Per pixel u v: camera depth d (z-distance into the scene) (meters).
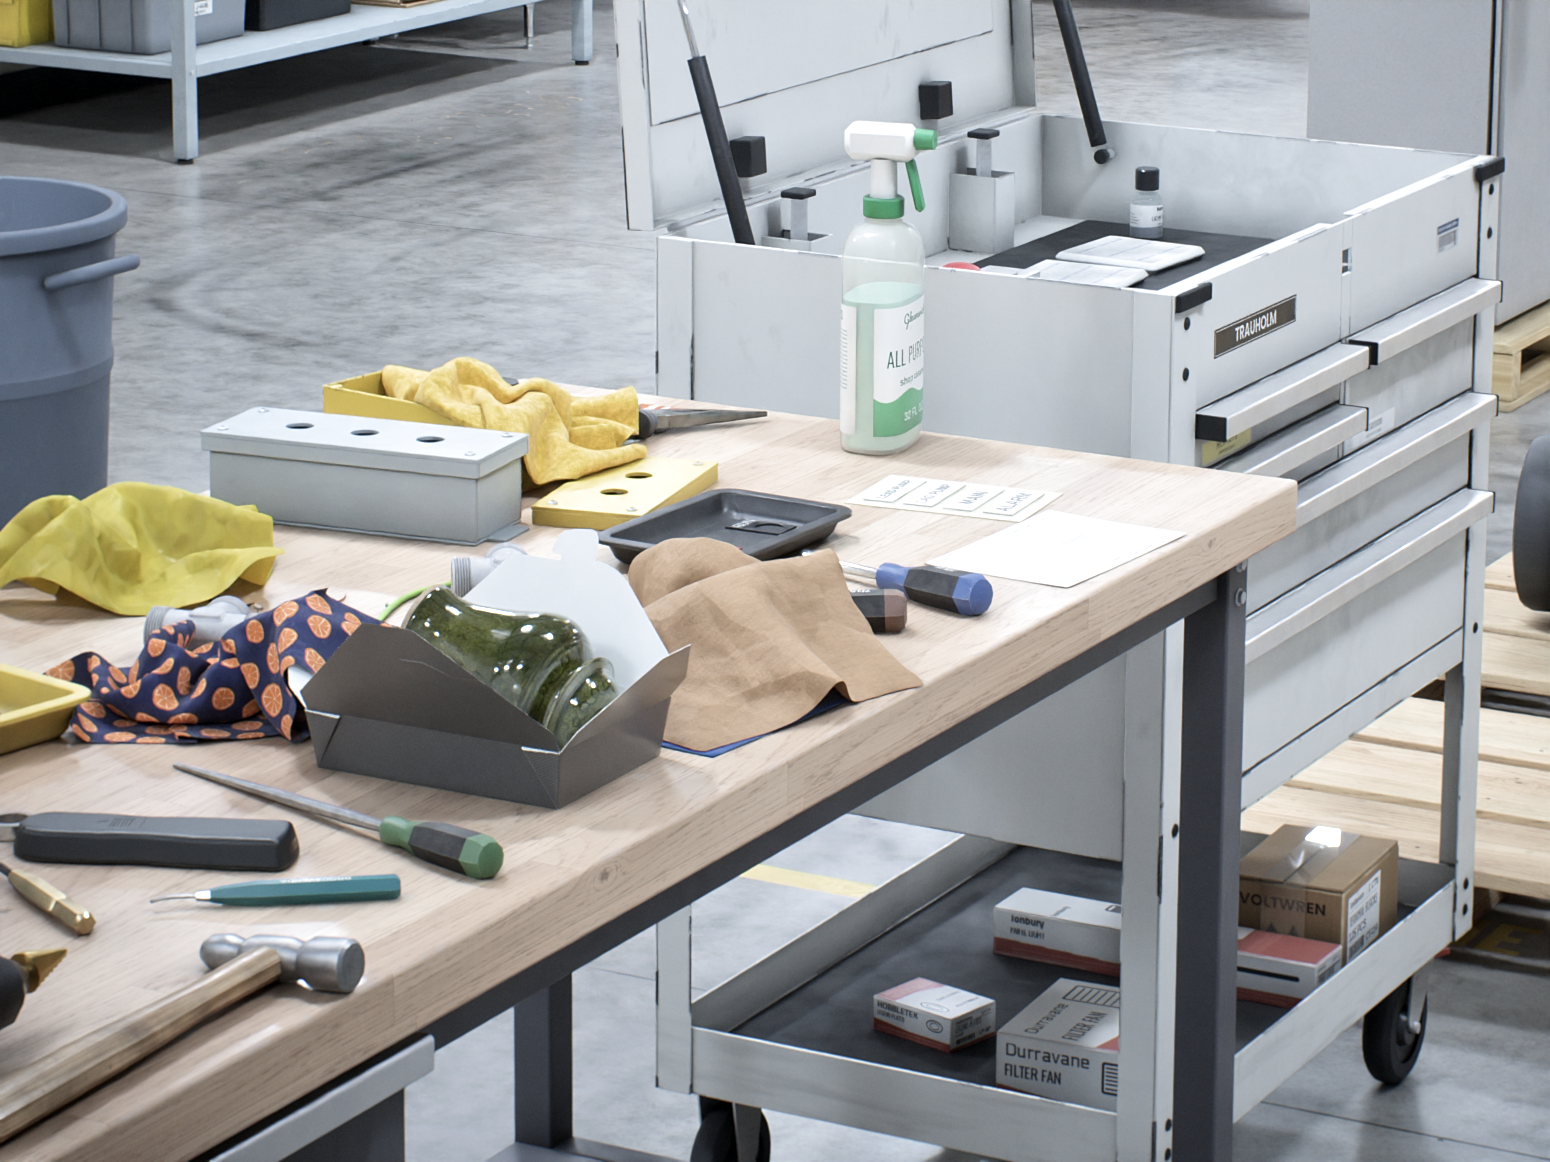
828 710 3.061
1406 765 5.481
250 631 2.993
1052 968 4.661
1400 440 4.467
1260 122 10.872
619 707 2.860
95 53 10.292
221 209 9.640
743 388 4.199
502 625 2.923
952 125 4.804
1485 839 5.209
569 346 8.342
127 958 2.575
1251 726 4.237
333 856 2.754
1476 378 4.684
